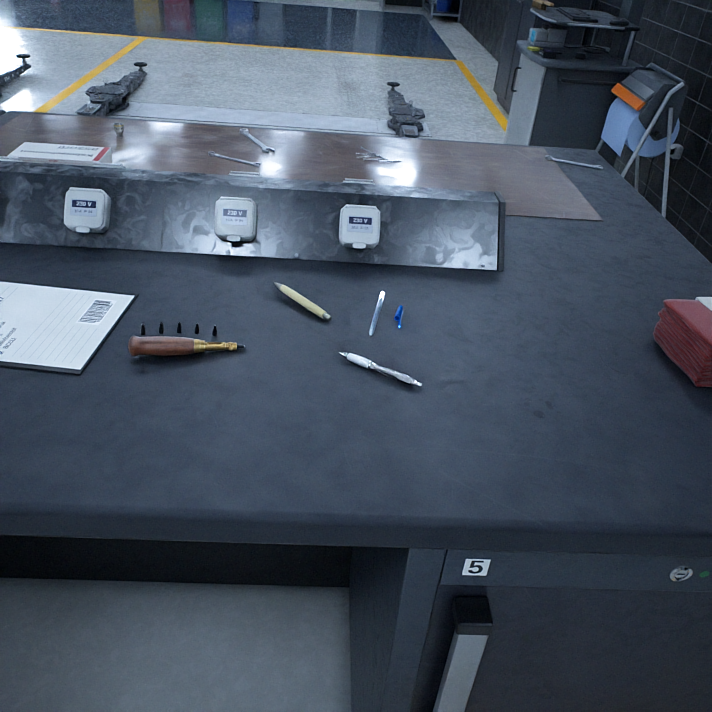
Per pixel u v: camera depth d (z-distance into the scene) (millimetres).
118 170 1273
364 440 845
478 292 1195
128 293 1097
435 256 1266
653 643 923
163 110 5556
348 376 956
